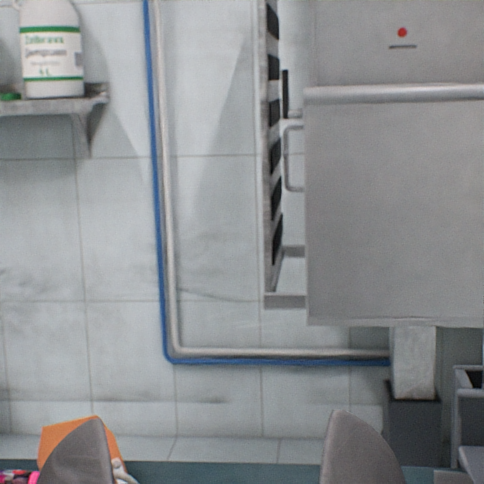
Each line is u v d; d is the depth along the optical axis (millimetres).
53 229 2195
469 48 1949
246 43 2041
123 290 2209
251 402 2235
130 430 2291
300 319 2172
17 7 1984
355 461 121
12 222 2204
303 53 2031
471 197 1385
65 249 2203
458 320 1431
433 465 1766
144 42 2068
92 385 2276
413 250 1414
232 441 2232
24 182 2177
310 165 1403
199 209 2141
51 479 122
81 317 2238
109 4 2058
